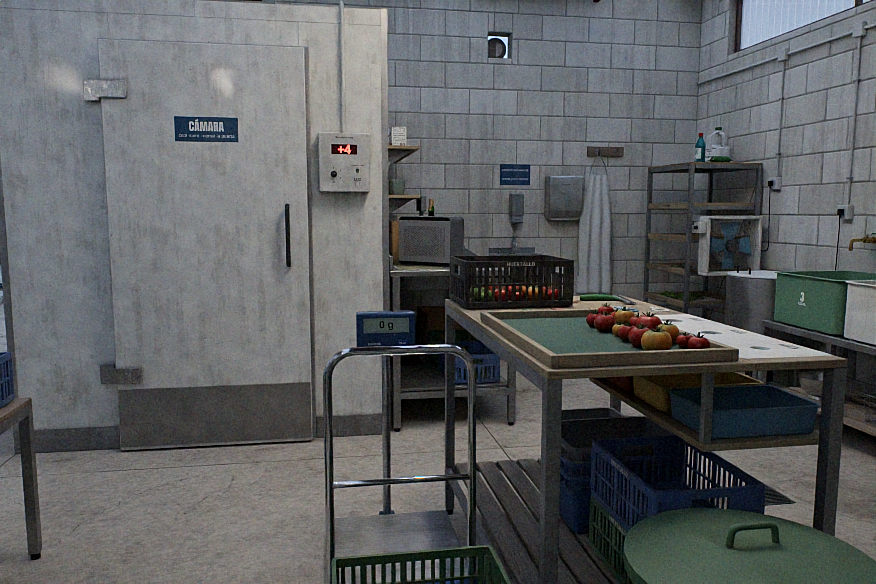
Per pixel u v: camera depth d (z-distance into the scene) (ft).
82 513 9.207
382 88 11.761
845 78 13.953
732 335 6.344
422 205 14.374
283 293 11.640
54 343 11.350
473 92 18.254
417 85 17.980
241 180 11.306
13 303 11.170
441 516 8.538
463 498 8.124
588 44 18.632
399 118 18.001
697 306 16.647
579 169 19.004
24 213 11.040
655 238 17.874
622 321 6.604
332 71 11.594
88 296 11.354
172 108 10.995
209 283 11.414
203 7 11.132
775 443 5.452
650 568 4.240
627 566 4.398
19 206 11.015
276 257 11.550
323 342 12.112
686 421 5.769
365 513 9.221
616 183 19.238
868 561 4.337
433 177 18.339
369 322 8.349
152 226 11.154
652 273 19.745
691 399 6.065
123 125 10.901
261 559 8.002
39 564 7.882
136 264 11.182
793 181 15.533
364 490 9.978
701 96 19.189
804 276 12.478
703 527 4.613
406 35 17.782
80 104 10.991
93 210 11.211
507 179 18.677
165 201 11.143
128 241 11.119
